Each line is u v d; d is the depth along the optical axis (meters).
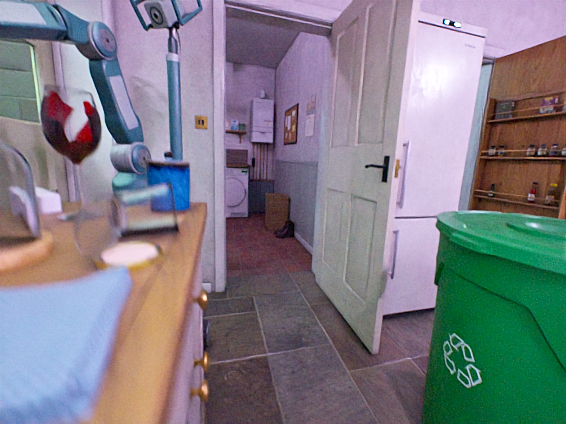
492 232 0.767
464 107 1.598
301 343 1.518
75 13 1.356
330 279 1.980
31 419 0.123
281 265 2.609
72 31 0.700
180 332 0.213
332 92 1.922
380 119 1.364
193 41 1.693
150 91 1.677
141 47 1.620
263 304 1.900
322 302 1.966
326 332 1.625
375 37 1.402
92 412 0.130
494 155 2.410
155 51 1.644
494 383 0.724
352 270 1.661
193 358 0.503
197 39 1.697
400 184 1.571
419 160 1.578
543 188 2.059
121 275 0.241
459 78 1.548
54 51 1.351
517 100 2.224
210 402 1.128
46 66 1.304
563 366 0.601
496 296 0.705
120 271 0.247
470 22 2.253
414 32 1.155
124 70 1.617
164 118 1.728
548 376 0.631
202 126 1.797
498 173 2.378
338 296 1.849
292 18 1.882
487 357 0.736
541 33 2.497
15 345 0.159
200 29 1.691
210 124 1.816
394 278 1.696
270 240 3.378
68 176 1.470
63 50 1.370
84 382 0.136
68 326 0.173
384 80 1.329
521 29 2.421
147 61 1.642
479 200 2.549
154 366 0.160
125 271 0.251
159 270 0.290
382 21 1.342
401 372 1.342
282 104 4.297
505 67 2.311
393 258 1.597
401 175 1.561
